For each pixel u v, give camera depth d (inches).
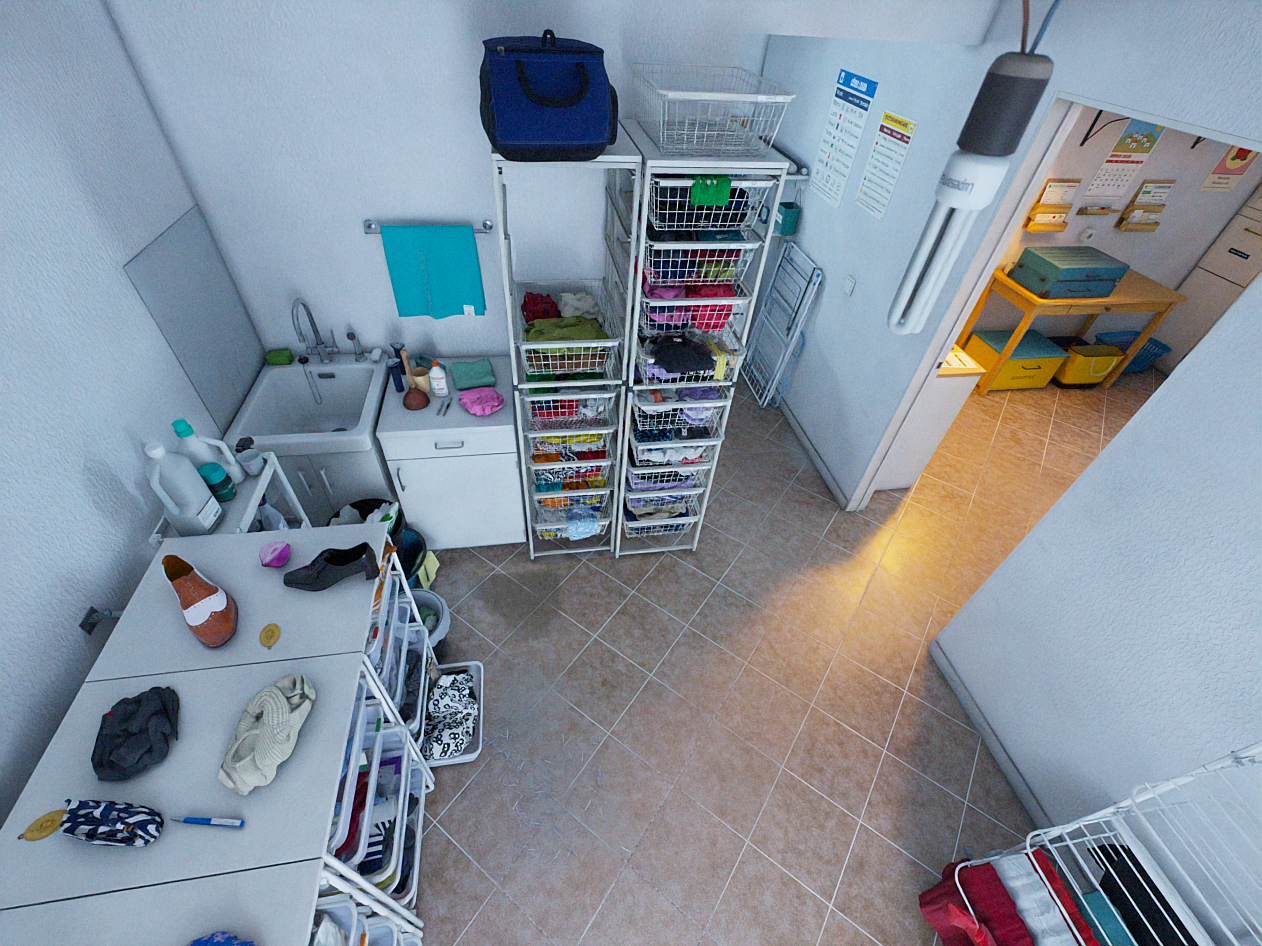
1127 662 67.09
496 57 52.29
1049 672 77.71
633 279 76.77
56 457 53.18
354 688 49.72
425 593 90.99
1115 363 164.81
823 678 96.47
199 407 76.63
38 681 49.61
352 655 51.97
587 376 92.81
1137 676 66.07
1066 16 68.69
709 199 64.53
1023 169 76.68
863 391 116.34
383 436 87.04
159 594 55.62
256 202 80.78
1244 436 54.47
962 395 114.20
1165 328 177.30
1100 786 71.58
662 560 113.55
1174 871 63.61
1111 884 61.87
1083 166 140.92
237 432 82.34
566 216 88.94
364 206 83.36
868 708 92.95
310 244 85.91
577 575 109.70
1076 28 67.60
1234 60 53.14
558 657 96.75
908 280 18.16
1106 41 64.33
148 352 67.15
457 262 88.61
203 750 45.31
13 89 51.48
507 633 99.62
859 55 109.50
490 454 93.80
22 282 50.94
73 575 54.12
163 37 67.02
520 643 98.32
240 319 89.07
